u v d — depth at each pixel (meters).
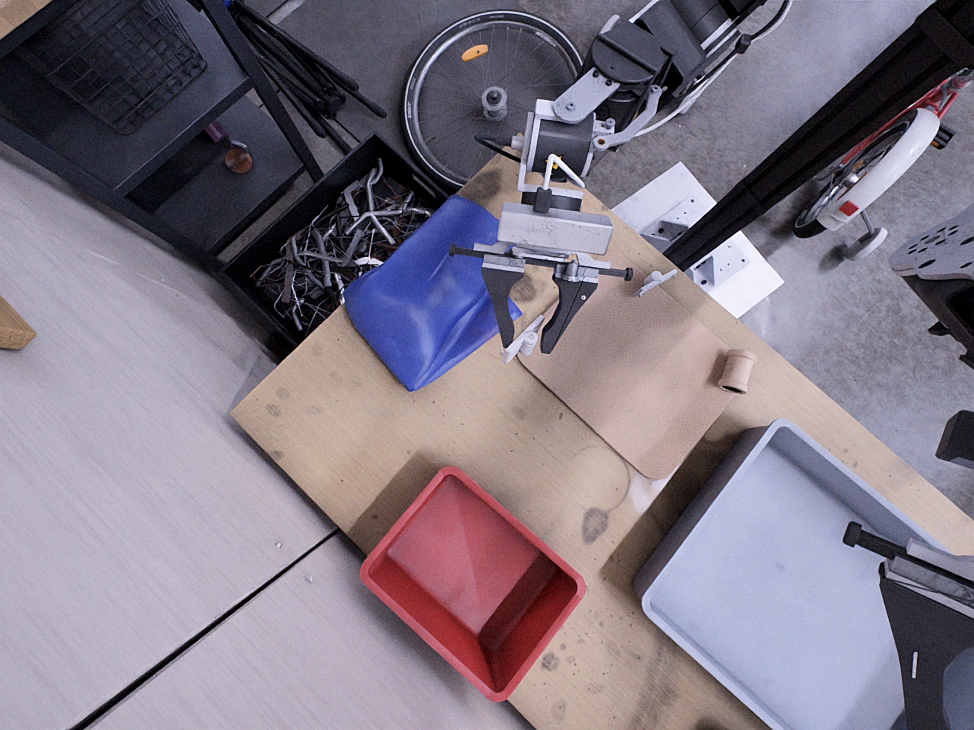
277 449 0.593
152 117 0.995
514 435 0.603
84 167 0.972
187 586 0.325
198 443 0.504
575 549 0.581
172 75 1.007
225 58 1.023
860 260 1.512
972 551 0.591
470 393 0.611
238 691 0.288
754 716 0.553
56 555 0.267
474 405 0.608
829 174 1.345
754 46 1.640
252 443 0.619
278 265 1.253
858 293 1.492
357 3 1.624
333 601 0.458
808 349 1.457
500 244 0.426
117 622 0.262
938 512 0.598
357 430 0.599
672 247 0.919
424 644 0.534
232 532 0.419
